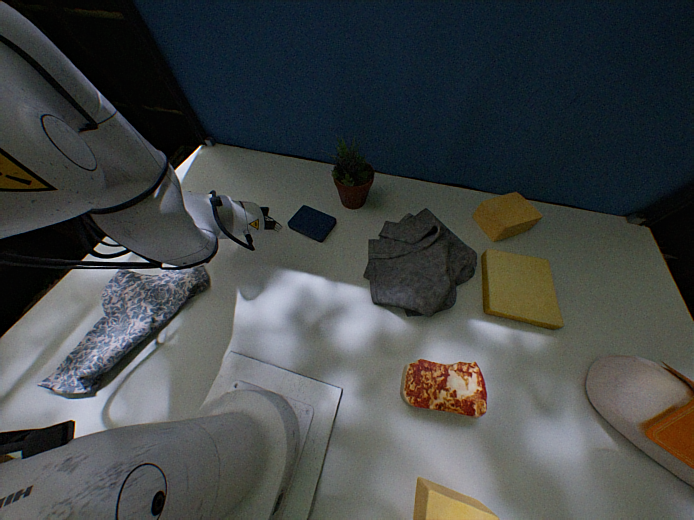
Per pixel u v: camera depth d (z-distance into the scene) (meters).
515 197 0.481
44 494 0.083
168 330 0.394
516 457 0.304
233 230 0.390
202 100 0.572
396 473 0.297
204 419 0.189
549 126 0.414
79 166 0.140
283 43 0.428
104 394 0.346
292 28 0.405
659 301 0.411
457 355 0.368
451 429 0.319
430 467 0.299
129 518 0.093
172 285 0.423
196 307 0.414
